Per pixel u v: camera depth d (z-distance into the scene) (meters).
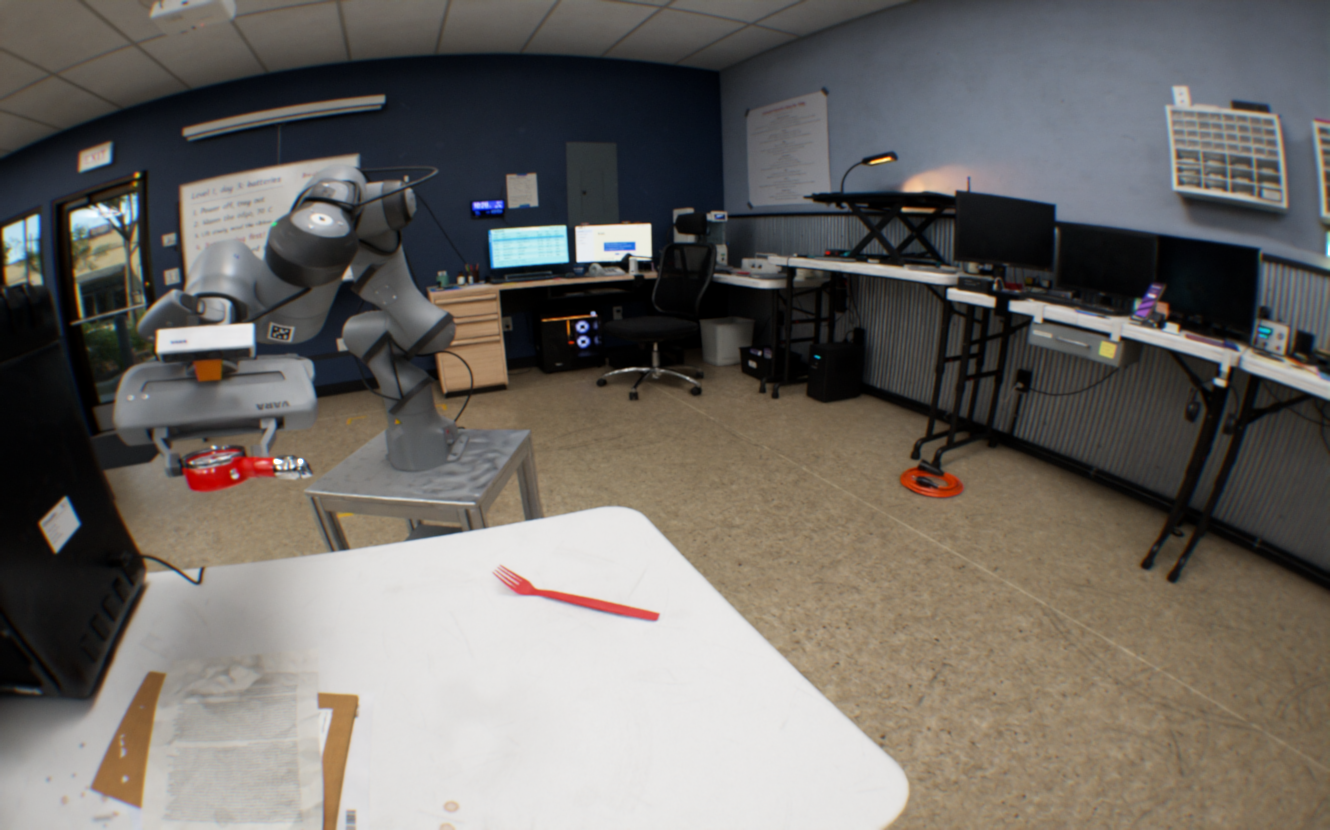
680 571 0.650
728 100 3.762
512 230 3.454
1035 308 1.528
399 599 0.576
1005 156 1.958
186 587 0.528
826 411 2.935
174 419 0.332
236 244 0.457
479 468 1.111
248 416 0.378
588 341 4.077
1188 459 1.441
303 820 0.243
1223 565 1.118
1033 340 1.572
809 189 3.279
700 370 3.586
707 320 4.036
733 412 2.953
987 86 1.867
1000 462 2.173
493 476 1.073
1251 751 0.408
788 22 2.561
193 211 2.244
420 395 1.066
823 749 0.363
